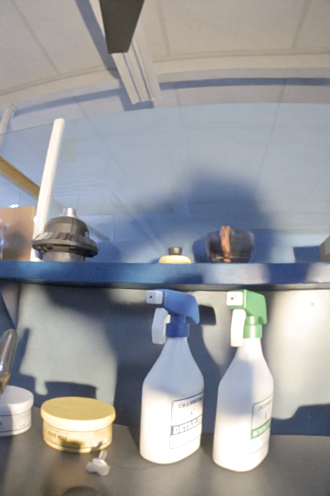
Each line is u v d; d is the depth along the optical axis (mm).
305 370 531
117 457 317
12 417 346
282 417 515
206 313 610
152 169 4854
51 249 667
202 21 2052
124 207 6557
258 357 345
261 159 4257
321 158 3986
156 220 7575
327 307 552
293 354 546
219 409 322
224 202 6072
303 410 509
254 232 6678
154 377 345
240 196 5734
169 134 3822
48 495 229
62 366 650
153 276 534
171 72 2400
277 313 576
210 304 613
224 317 600
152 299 355
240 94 2919
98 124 3648
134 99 2636
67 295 691
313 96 2751
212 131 3678
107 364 629
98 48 2395
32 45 2313
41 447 319
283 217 6762
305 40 2099
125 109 3333
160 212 6336
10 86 2852
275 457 310
